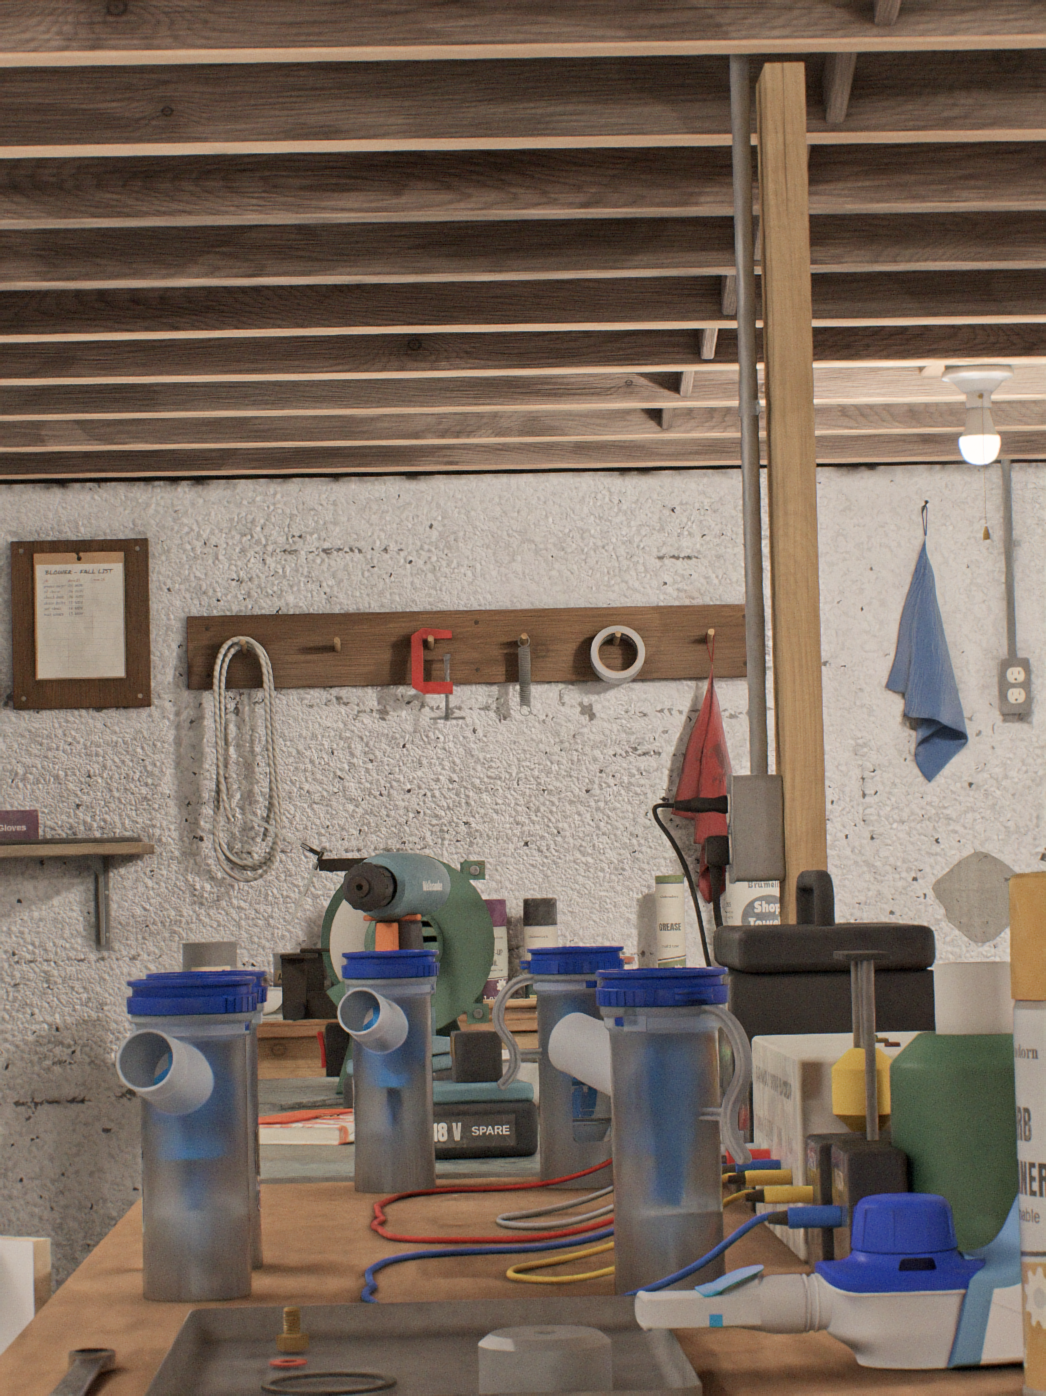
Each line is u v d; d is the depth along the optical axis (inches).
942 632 255.12
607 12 125.34
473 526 256.65
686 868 127.66
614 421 237.16
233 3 124.98
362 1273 74.98
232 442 236.35
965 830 256.46
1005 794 256.70
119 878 254.65
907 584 257.42
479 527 256.65
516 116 141.21
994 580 257.72
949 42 126.03
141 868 254.75
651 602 256.70
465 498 256.82
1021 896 55.19
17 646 254.37
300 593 255.92
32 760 254.65
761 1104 82.61
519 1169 100.73
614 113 141.35
